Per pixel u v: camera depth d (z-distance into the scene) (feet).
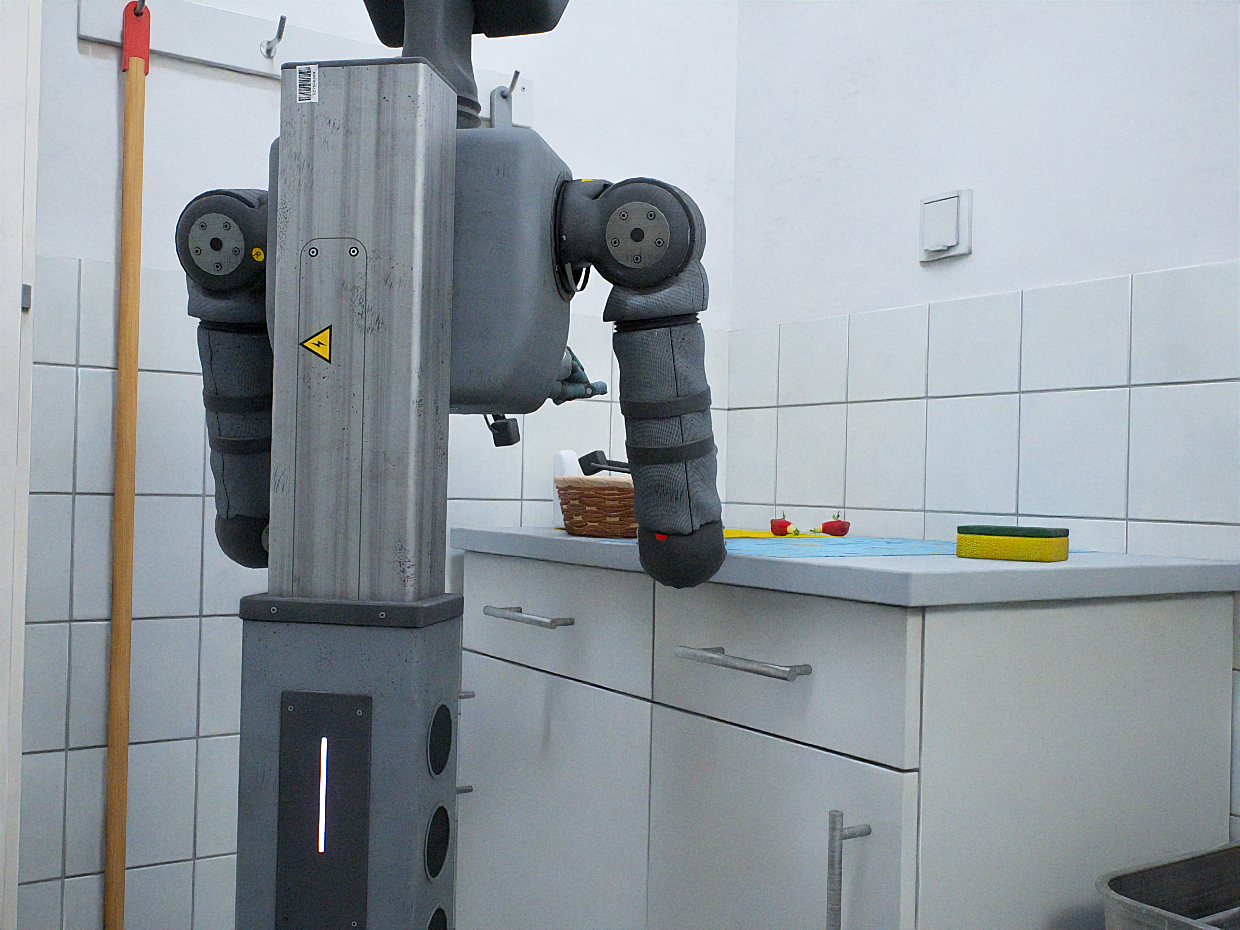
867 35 5.893
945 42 5.487
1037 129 5.065
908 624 3.402
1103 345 4.757
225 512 3.791
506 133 3.175
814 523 6.083
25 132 4.252
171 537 5.075
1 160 4.209
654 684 4.389
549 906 4.953
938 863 3.467
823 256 6.110
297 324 2.942
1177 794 4.096
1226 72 4.395
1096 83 4.838
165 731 5.066
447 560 5.760
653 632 4.412
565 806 4.870
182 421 5.097
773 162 6.443
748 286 6.589
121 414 4.828
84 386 4.889
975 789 3.550
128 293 4.837
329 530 2.920
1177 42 4.556
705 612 4.153
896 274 5.698
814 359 6.112
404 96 2.899
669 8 6.471
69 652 4.870
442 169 3.025
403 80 2.900
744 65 6.663
